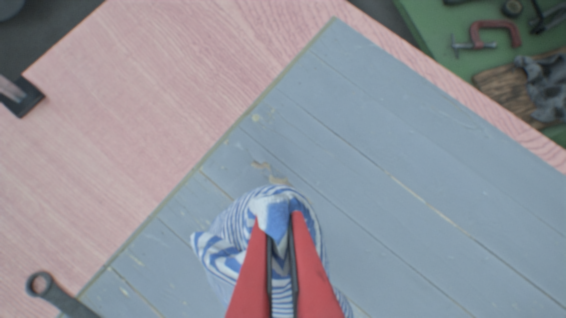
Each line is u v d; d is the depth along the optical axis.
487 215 0.617
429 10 1.133
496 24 1.105
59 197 0.609
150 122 0.650
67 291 0.568
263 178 0.625
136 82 0.671
